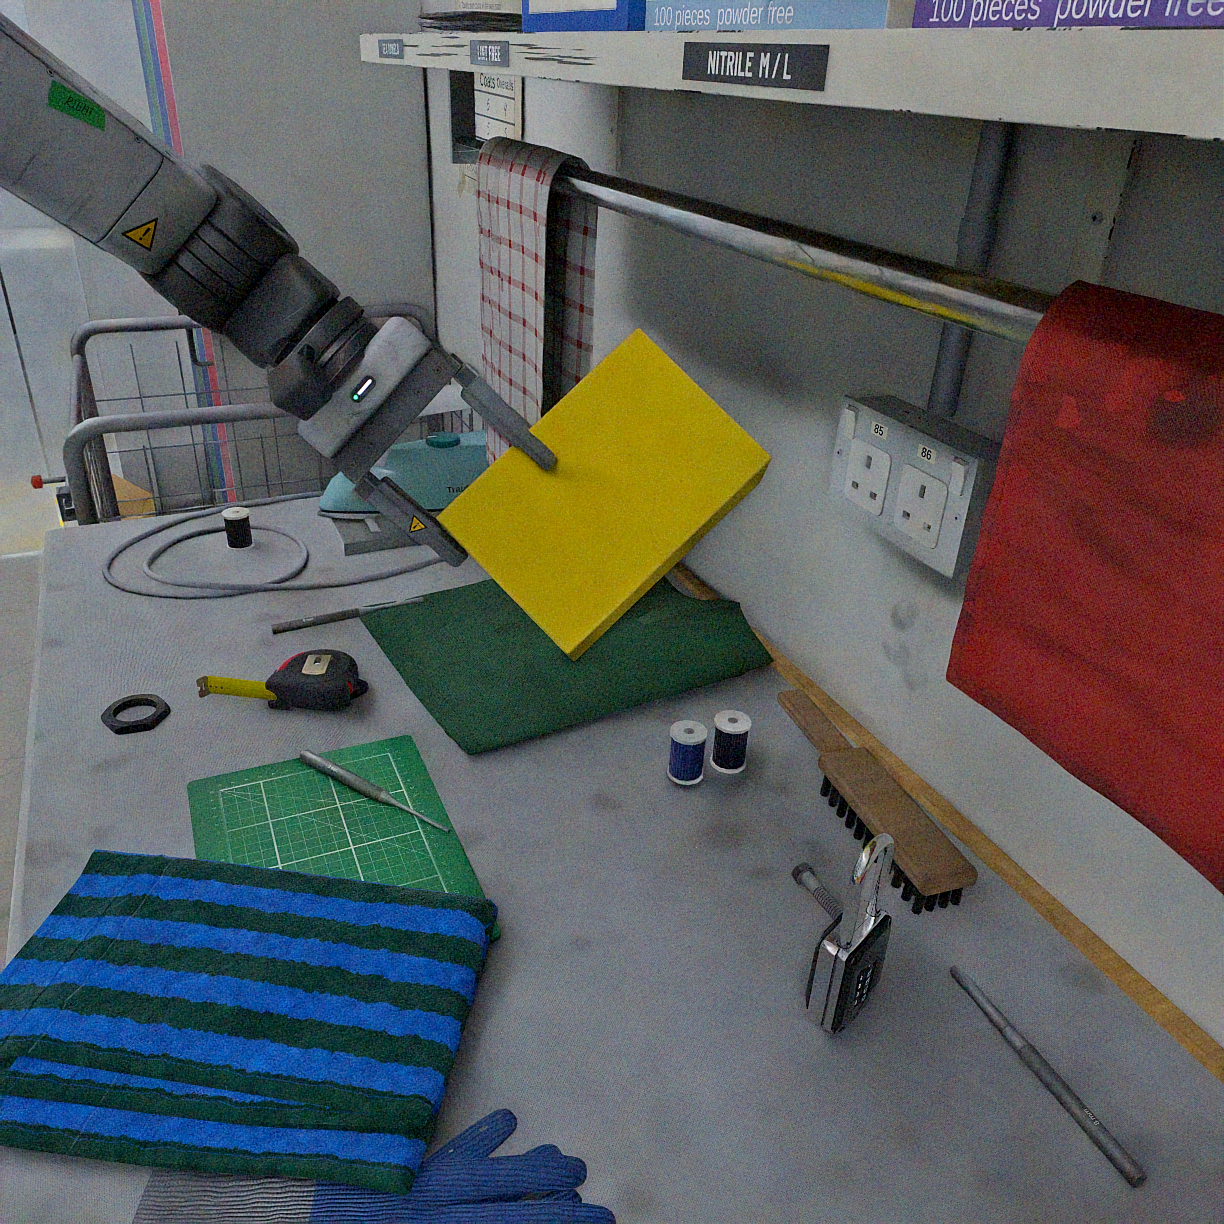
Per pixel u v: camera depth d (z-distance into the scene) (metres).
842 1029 0.596
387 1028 0.573
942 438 0.685
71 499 1.248
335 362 0.598
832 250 0.547
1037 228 0.625
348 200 1.765
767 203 0.882
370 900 0.653
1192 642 0.372
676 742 0.788
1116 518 0.395
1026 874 0.716
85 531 1.171
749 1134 0.542
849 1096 0.565
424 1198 0.497
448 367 0.615
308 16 1.616
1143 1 0.338
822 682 0.929
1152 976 0.641
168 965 0.605
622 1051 0.585
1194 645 0.372
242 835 0.728
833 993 0.578
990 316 0.450
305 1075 0.545
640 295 1.135
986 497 0.665
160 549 1.124
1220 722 0.368
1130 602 0.395
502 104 1.408
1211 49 0.256
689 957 0.648
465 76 1.089
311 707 0.866
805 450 0.892
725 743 0.805
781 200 0.862
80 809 0.750
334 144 1.716
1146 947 0.641
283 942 0.622
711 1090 0.565
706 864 0.724
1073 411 0.404
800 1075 0.575
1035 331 0.419
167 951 0.615
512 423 0.638
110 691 0.887
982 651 0.476
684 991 0.624
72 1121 0.525
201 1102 0.533
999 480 0.448
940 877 0.670
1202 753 0.375
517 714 0.848
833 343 0.830
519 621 1.014
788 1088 0.568
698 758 0.794
